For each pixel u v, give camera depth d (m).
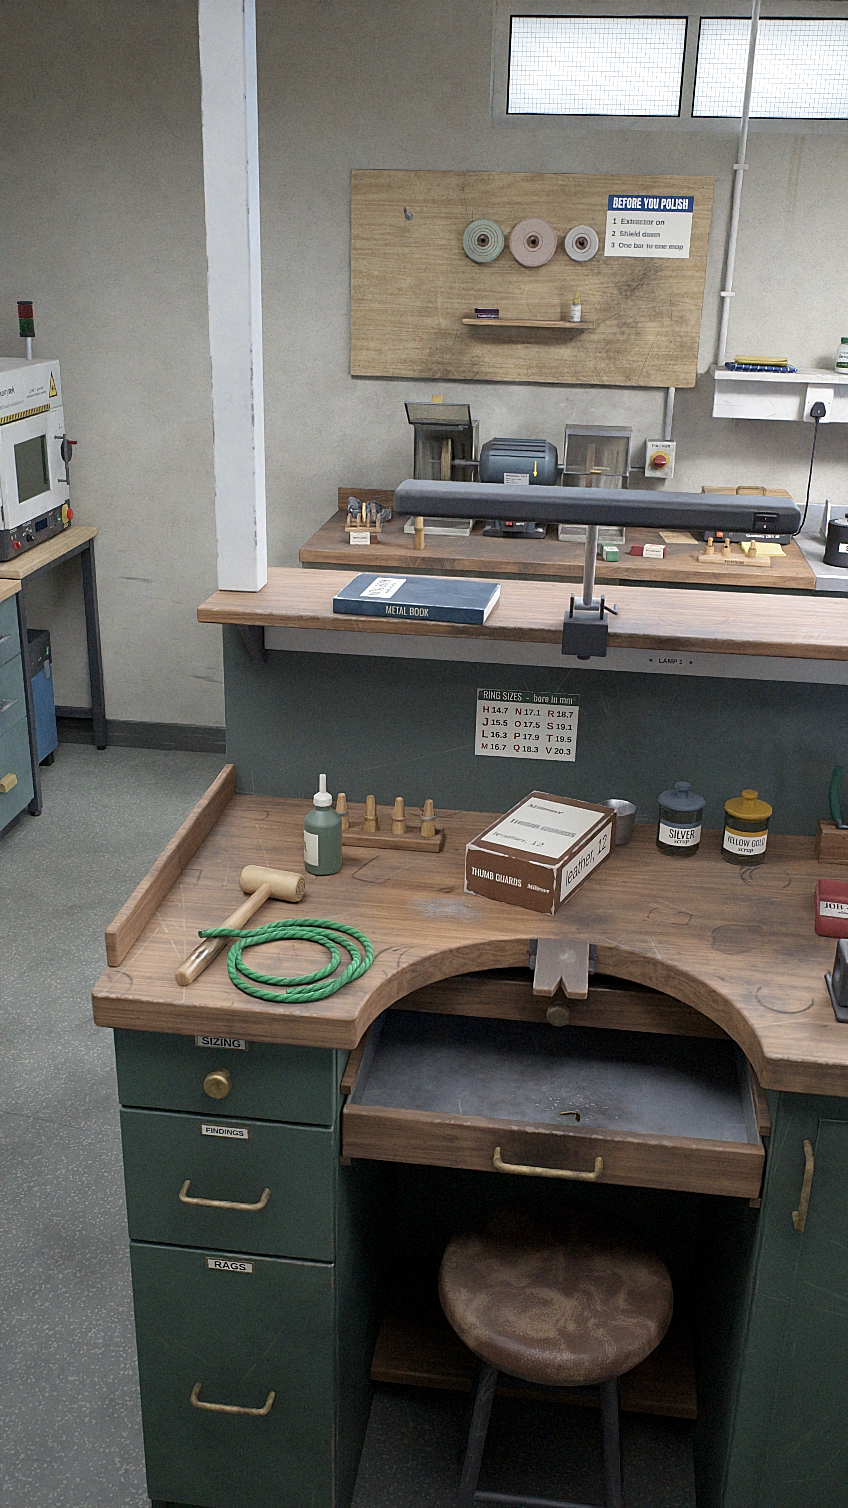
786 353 4.074
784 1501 1.717
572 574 3.775
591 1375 1.616
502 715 1.980
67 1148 2.731
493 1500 1.770
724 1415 1.770
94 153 4.118
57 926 3.588
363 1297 1.959
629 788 1.998
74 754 4.747
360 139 4.008
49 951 3.464
